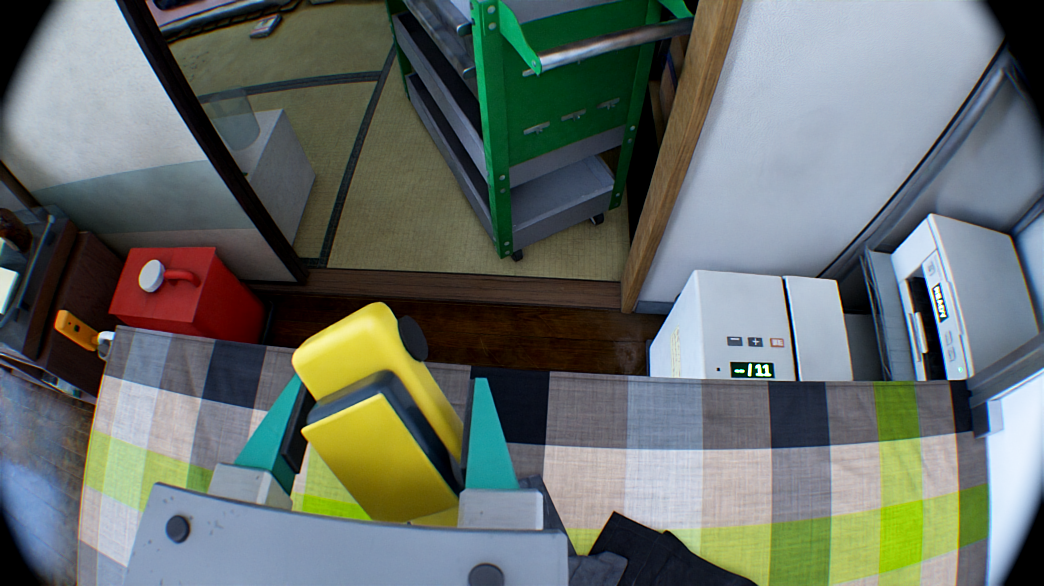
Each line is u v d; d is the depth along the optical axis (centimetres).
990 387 39.0
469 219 139.4
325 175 148.3
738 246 96.5
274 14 197.8
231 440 44.1
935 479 39.6
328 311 128.4
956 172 63.4
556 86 83.8
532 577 7.8
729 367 78.4
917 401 43.8
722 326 81.5
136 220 102.0
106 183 86.9
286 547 8.0
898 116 57.2
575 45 61.9
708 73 58.5
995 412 38.6
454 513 13.9
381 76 168.0
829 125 63.1
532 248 135.0
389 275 132.4
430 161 148.9
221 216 100.8
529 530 8.5
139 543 7.4
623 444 44.0
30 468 103.9
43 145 70.8
